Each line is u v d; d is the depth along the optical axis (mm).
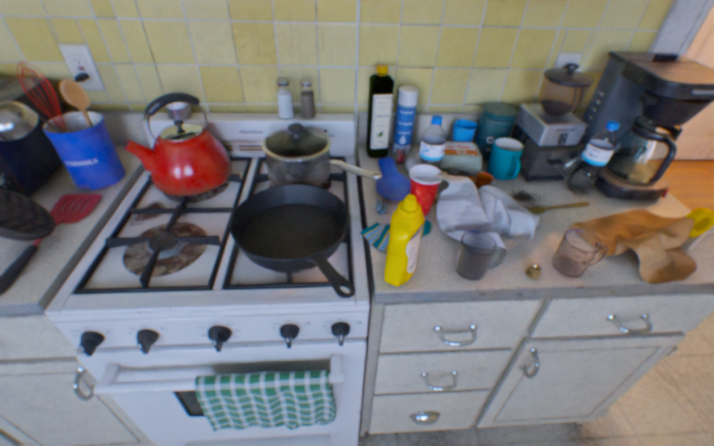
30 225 743
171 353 763
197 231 866
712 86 796
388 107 1015
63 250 780
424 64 1047
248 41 978
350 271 772
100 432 1095
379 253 804
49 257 763
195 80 1034
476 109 1146
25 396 931
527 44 1030
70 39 948
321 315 733
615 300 829
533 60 1060
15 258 758
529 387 1089
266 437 1095
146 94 1050
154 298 705
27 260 740
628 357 1009
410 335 866
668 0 981
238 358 793
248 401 785
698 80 807
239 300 708
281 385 752
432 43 1012
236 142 1086
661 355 1011
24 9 899
